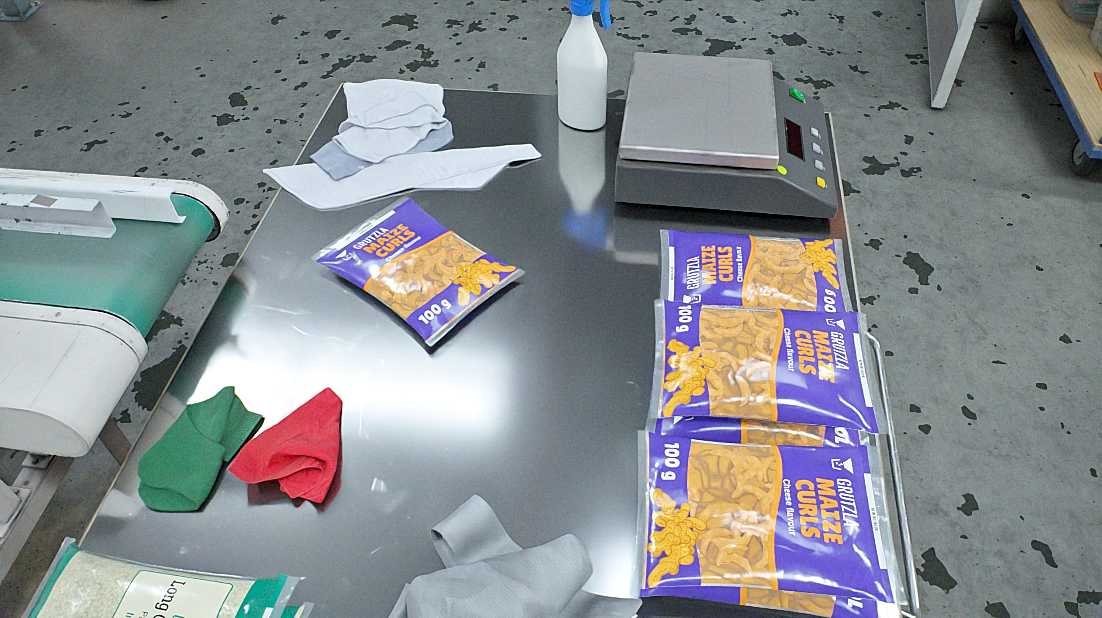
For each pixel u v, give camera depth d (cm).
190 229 109.7
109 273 101.6
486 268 113.7
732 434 92.6
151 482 93.5
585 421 98.8
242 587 75.7
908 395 182.5
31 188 106.4
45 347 93.4
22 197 88.2
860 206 226.8
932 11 284.2
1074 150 234.3
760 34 292.2
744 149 115.7
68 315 96.8
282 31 304.3
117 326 97.0
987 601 149.7
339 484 93.8
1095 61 241.1
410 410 100.6
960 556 156.0
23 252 104.8
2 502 134.5
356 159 133.6
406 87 149.2
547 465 94.8
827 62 278.3
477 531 86.1
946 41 250.7
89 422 90.9
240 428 99.2
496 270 113.9
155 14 318.3
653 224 122.5
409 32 300.2
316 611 83.6
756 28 295.2
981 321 196.8
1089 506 162.0
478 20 304.6
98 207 88.4
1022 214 222.9
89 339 94.4
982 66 274.9
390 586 85.3
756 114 121.5
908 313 199.3
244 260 119.9
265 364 106.3
